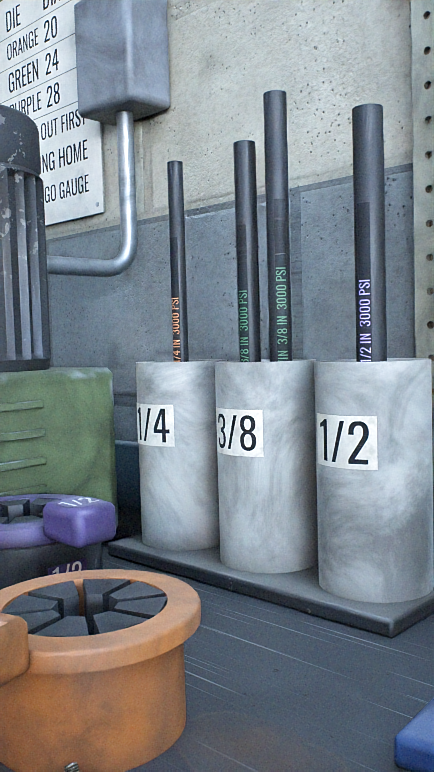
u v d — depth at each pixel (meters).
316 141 0.646
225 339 0.738
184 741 0.341
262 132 0.688
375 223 0.494
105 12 0.740
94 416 0.651
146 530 0.631
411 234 0.588
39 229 0.653
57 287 0.935
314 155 0.649
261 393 0.539
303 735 0.343
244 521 0.550
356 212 0.499
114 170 0.842
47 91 0.912
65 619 0.337
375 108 0.489
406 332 0.597
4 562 0.460
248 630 0.469
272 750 0.331
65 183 0.897
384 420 0.472
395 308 0.602
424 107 0.547
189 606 0.348
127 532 0.706
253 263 0.576
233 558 0.559
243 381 0.542
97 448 0.654
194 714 0.365
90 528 0.446
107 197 0.854
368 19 0.603
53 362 0.956
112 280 0.857
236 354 0.729
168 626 0.324
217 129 0.727
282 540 0.546
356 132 0.495
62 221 0.908
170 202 0.631
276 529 0.544
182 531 0.613
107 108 0.757
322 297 0.652
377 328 0.498
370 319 0.497
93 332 0.889
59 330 0.938
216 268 0.740
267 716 0.361
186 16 0.747
